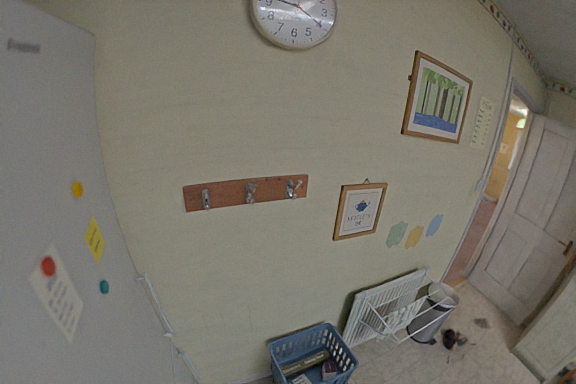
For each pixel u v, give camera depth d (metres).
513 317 1.880
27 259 0.147
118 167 0.480
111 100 0.387
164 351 0.681
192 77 0.463
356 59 0.616
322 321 1.307
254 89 0.552
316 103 0.650
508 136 4.536
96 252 0.361
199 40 0.417
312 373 1.213
